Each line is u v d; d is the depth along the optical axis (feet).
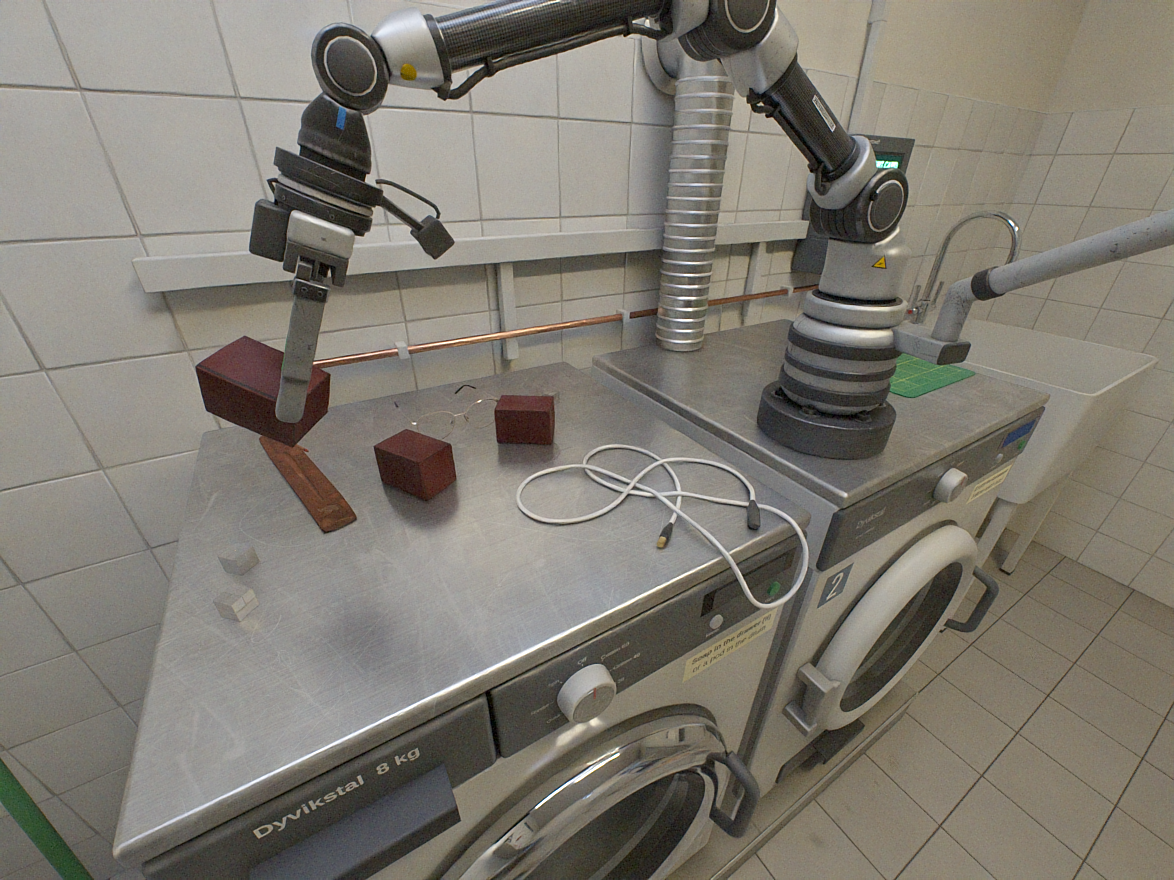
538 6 1.076
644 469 1.898
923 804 3.644
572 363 3.363
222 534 1.581
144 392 2.188
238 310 2.241
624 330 3.474
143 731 1.016
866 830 3.498
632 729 1.648
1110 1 4.638
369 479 1.874
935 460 2.129
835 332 1.883
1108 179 4.947
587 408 2.458
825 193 1.629
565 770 1.510
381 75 1.006
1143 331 5.007
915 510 2.264
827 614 2.289
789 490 2.028
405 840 1.064
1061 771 3.844
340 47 0.954
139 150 1.853
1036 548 6.204
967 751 3.986
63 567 2.313
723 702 2.073
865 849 3.397
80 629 2.468
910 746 4.023
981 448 2.390
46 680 2.486
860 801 3.664
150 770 0.949
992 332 5.411
